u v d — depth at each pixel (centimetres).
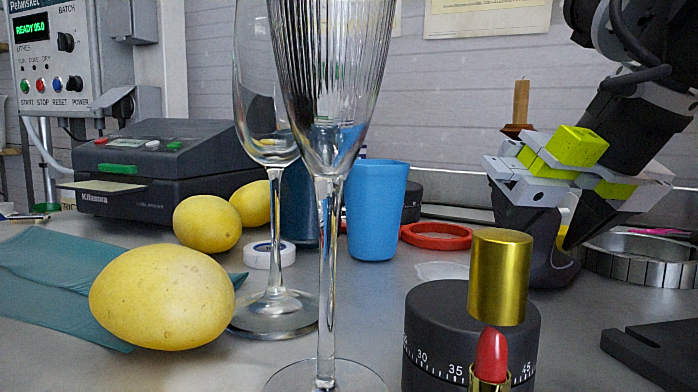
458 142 75.3
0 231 49.5
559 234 47.1
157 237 48.6
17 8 85.6
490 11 69.5
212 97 103.2
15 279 34.9
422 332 19.0
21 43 86.5
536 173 29.5
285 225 44.1
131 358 23.9
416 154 79.5
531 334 18.2
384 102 81.2
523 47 68.1
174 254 24.7
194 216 40.2
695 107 27.0
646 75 23.5
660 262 36.5
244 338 26.4
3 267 37.6
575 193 54.5
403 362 21.0
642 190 33.5
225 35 98.5
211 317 23.4
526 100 44.9
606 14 29.9
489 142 72.7
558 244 47.3
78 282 34.1
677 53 25.5
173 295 22.7
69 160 138.5
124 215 53.2
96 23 75.8
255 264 38.8
